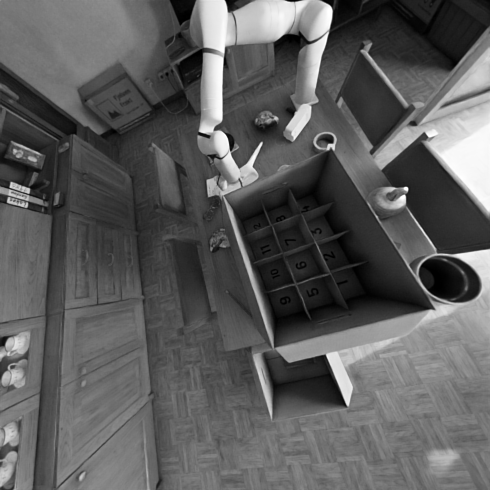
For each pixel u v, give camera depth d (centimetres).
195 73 176.2
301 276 68.9
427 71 150.0
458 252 59.2
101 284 132.8
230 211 57.7
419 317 37.5
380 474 100.0
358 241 53.6
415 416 101.9
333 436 109.4
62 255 118.1
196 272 82.7
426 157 58.6
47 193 138.0
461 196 53.0
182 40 166.6
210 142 55.8
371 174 72.0
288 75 190.7
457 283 51.0
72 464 88.1
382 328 39.8
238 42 56.3
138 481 112.8
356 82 79.6
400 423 102.8
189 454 128.2
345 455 105.8
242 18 52.5
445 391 101.1
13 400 86.1
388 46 166.1
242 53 167.5
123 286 150.4
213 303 151.1
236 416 126.0
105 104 208.3
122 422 115.3
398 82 154.6
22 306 99.4
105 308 129.6
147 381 147.3
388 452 101.3
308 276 68.2
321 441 110.3
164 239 76.7
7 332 91.4
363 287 62.5
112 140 249.3
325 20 59.2
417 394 103.9
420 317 37.5
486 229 49.9
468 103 129.0
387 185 69.3
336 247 68.0
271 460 114.7
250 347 134.7
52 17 149.2
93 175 159.4
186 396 138.5
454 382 101.0
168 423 137.3
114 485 100.9
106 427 106.4
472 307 106.6
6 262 99.3
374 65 70.7
